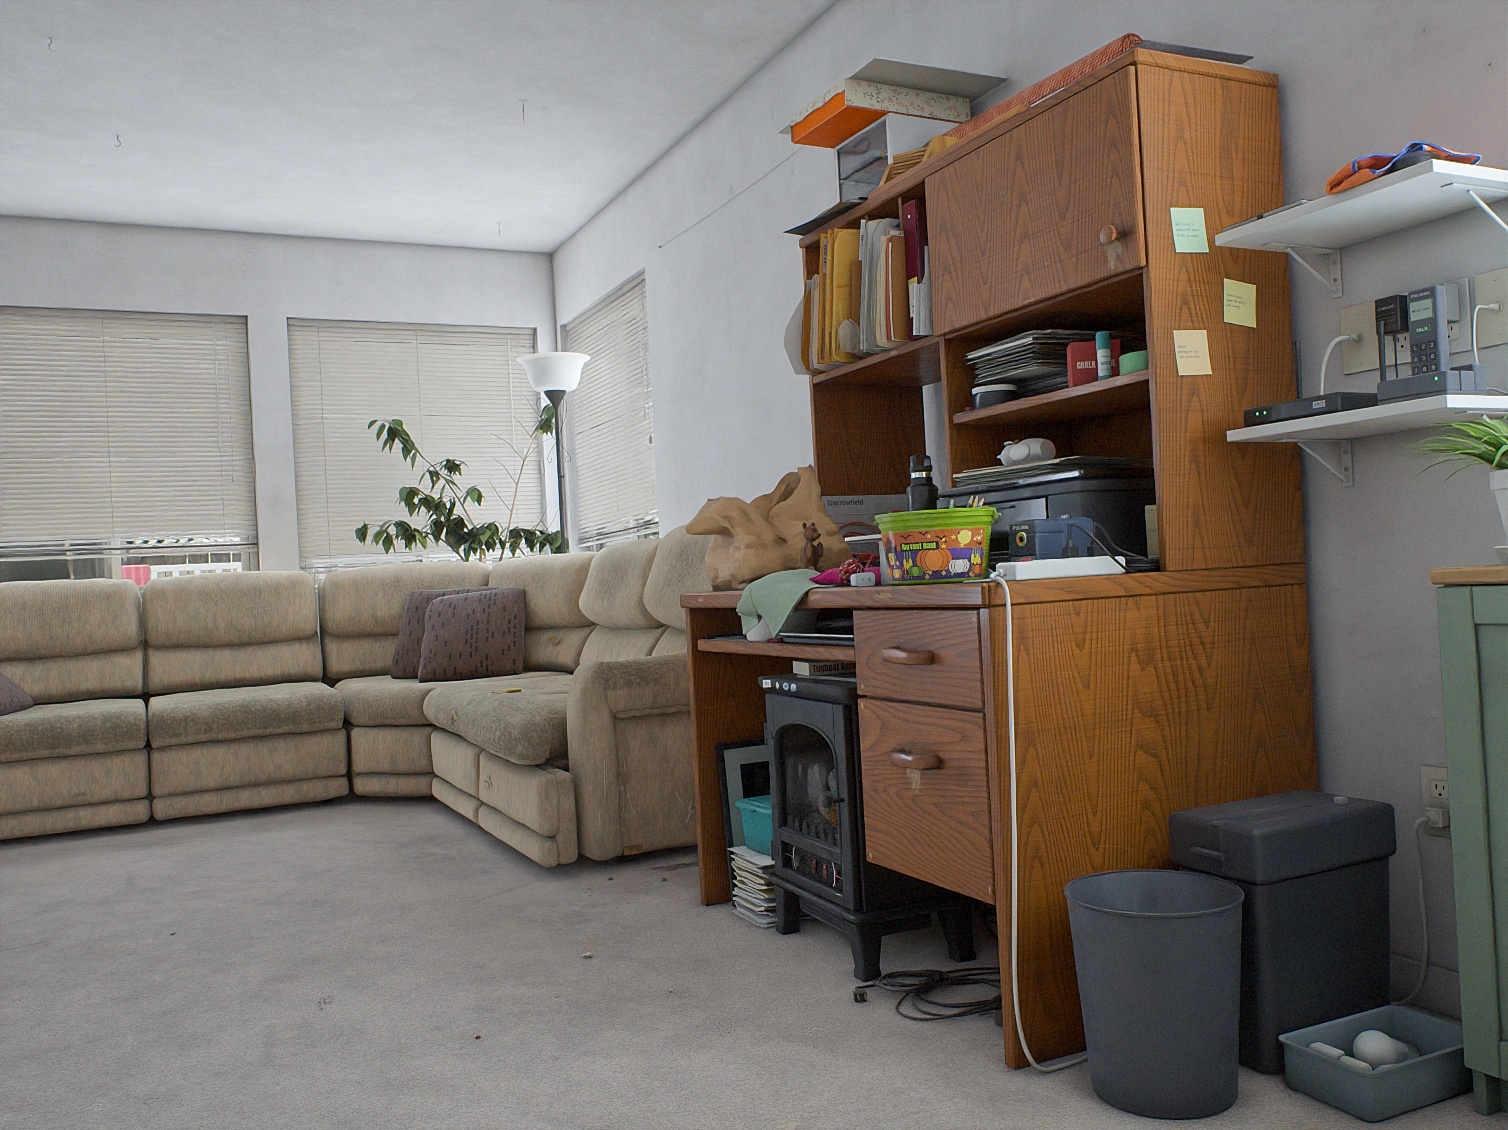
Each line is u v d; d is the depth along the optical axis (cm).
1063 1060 191.5
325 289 562.2
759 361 413.1
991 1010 214.6
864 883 235.2
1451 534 197.4
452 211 534.2
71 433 519.3
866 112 287.9
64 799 422.0
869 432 316.7
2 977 267.0
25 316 512.8
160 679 489.2
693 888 311.0
